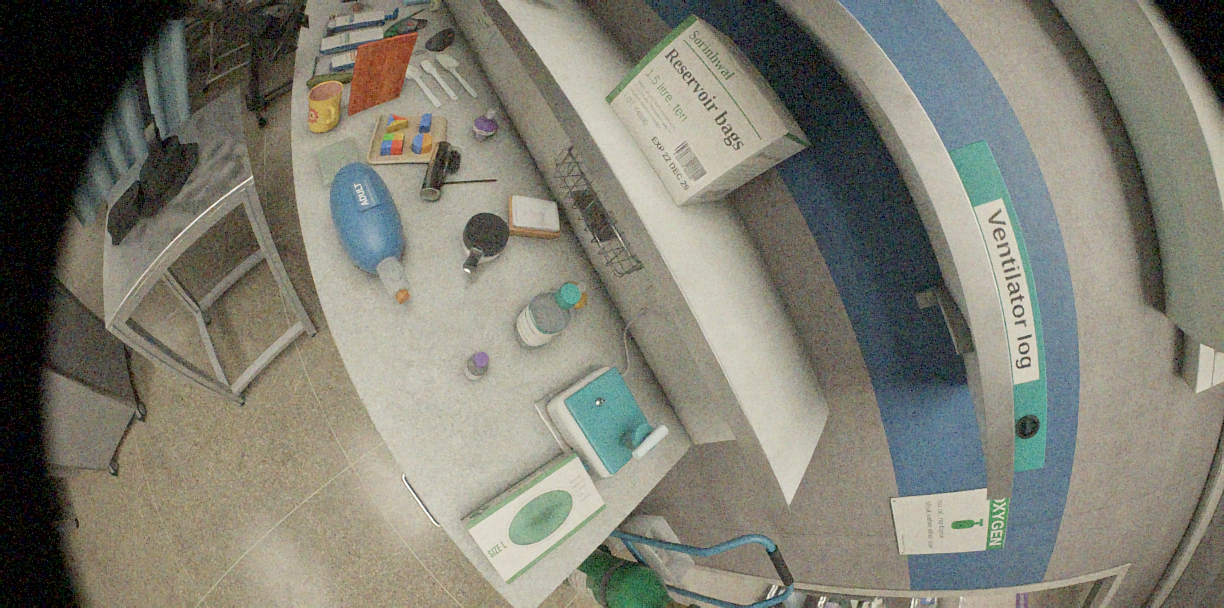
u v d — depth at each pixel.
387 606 0.874
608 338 0.792
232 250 0.509
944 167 0.158
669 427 0.871
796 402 0.524
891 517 0.644
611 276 0.781
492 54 0.568
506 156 0.663
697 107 0.312
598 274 0.803
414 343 0.492
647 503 1.274
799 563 0.923
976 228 0.165
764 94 0.272
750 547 1.027
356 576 0.824
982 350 0.205
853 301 0.497
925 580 0.652
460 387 0.543
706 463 0.937
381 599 0.867
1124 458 0.207
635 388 0.820
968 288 0.192
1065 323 0.262
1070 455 0.311
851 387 0.575
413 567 1.003
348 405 0.952
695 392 0.815
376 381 0.436
